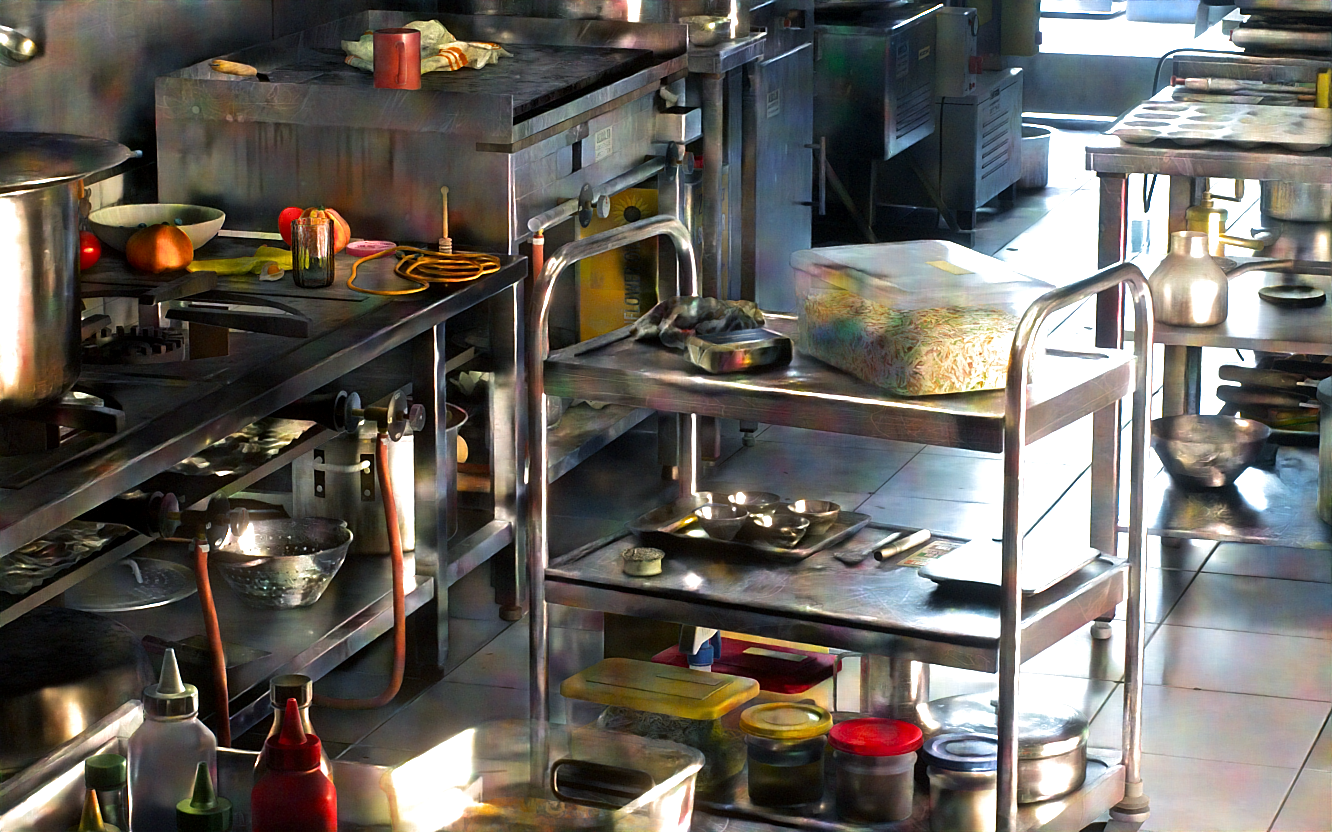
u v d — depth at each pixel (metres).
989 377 4.654
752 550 4.924
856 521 5.070
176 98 6.330
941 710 4.927
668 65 6.898
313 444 5.560
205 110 6.318
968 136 9.479
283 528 5.833
